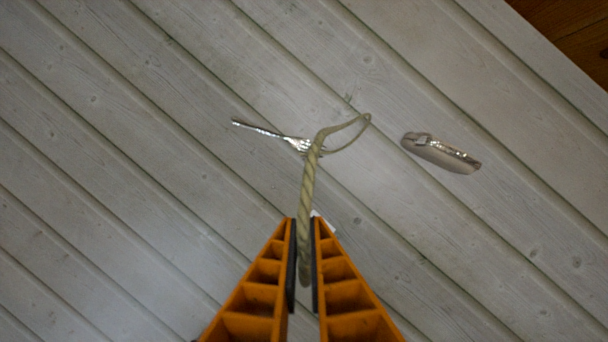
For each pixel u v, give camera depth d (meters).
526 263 0.414
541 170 0.396
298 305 0.456
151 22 0.420
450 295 0.431
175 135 0.439
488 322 0.431
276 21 0.403
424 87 0.396
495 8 0.375
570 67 0.376
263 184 0.436
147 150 0.446
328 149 0.420
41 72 0.446
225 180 0.440
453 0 0.379
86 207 0.469
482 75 0.387
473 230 0.415
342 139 0.416
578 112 0.382
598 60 0.563
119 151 0.451
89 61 0.436
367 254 0.435
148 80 0.431
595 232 0.400
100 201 0.465
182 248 0.462
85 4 0.425
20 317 0.510
